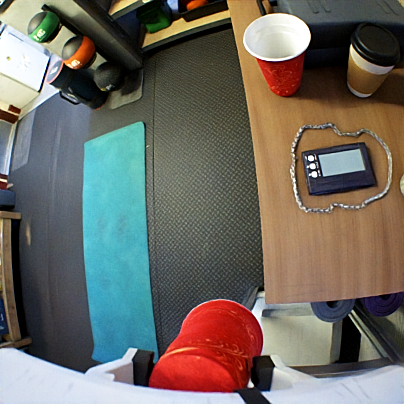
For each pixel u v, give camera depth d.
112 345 1.391
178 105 1.398
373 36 0.170
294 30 0.219
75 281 1.583
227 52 1.314
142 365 0.100
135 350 0.113
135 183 1.441
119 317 1.387
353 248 0.255
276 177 0.304
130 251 1.401
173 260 1.291
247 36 0.230
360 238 0.253
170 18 1.351
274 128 0.311
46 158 1.913
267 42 0.254
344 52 0.247
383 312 0.381
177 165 1.348
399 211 0.234
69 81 1.310
